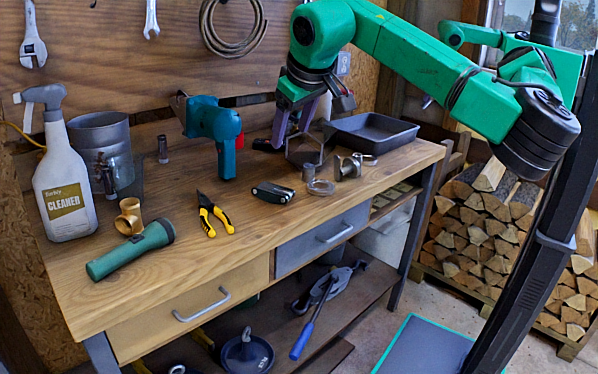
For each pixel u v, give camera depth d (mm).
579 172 606
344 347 1414
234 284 714
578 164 603
